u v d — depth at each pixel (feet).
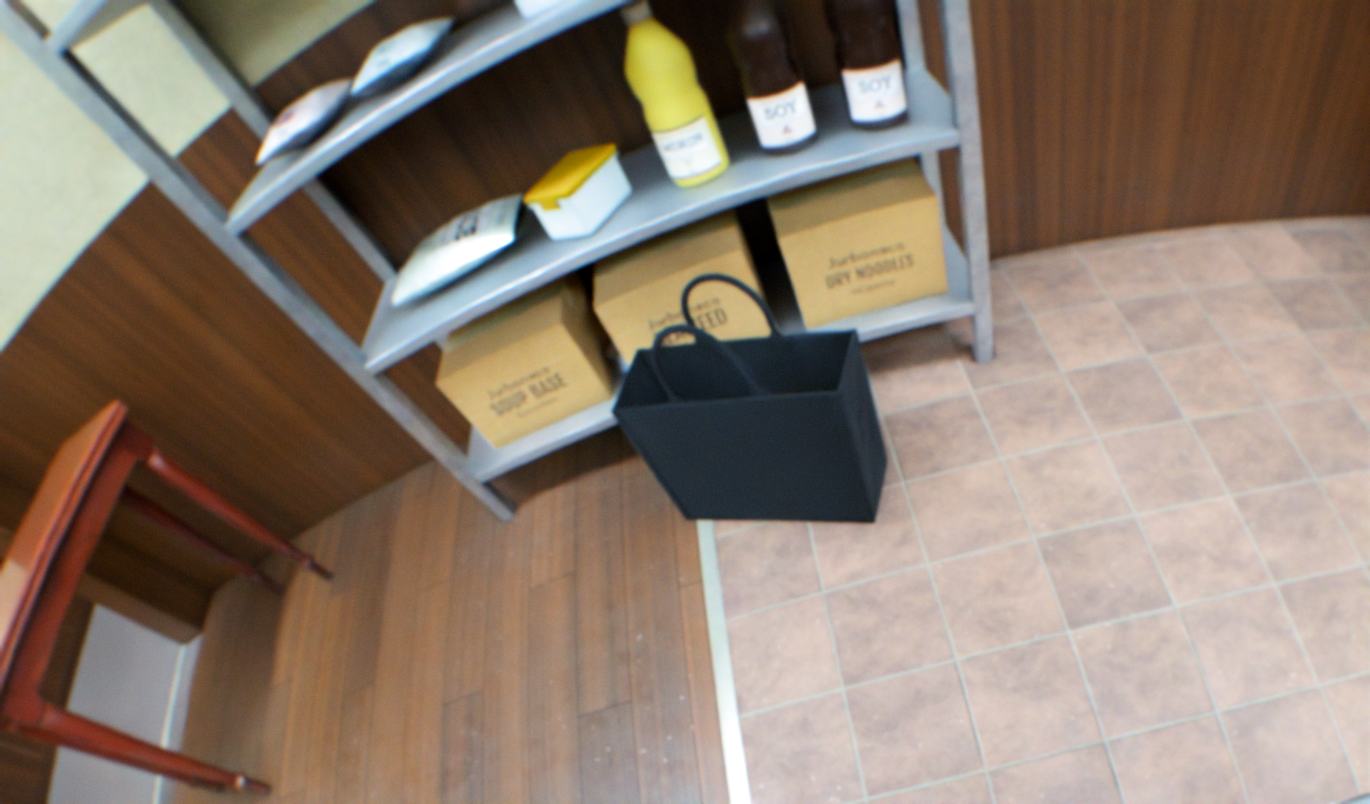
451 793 4.220
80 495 2.857
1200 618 3.475
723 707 3.926
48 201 2.041
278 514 5.308
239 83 2.044
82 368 3.116
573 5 1.833
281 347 3.812
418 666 4.629
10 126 1.580
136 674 5.974
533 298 3.741
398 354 3.243
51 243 2.259
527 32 1.880
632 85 2.424
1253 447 3.694
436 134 2.872
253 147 2.459
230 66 1.959
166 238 2.673
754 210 3.964
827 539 4.119
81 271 2.528
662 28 2.214
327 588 5.235
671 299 3.604
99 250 2.485
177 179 1.810
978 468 4.045
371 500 5.449
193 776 4.579
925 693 3.696
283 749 4.796
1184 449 3.789
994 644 3.691
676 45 2.283
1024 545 3.825
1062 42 2.958
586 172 2.768
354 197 3.040
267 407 4.230
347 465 5.098
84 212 2.229
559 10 1.856
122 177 2.190
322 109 2.031
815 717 3.794
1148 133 3.575
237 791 4.829
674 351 3.469
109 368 3.242
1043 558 3.776
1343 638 3.257
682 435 3.531
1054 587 3.711
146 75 1.788
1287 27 2.681
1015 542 3.843
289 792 4.638
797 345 3.303
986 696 3.617
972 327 4.061
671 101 2.506
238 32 1.848
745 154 3.012
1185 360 3.982
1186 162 3.786
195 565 5.454
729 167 2.993
